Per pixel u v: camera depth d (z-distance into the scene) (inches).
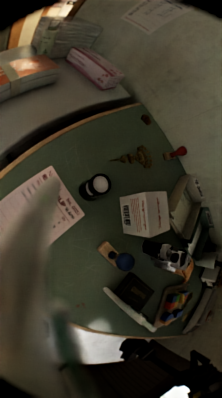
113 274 9.16
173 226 13.89
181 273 12.21
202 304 19.34
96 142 9.18
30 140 7.18
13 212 5.65
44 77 5.42
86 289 7.76
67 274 7.18
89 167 8.75
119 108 10.90
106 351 14.34
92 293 7.97
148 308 11.19
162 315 11.58
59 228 7.25
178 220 14.56
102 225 9.02
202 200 16.07
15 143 5.79
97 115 9.36
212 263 15.00
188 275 12.04
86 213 8.41
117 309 8.99
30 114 6.07
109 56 9.12
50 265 6.64
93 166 8.93
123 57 8.74
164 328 13.15
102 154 9.43
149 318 11.24
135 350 14.77
